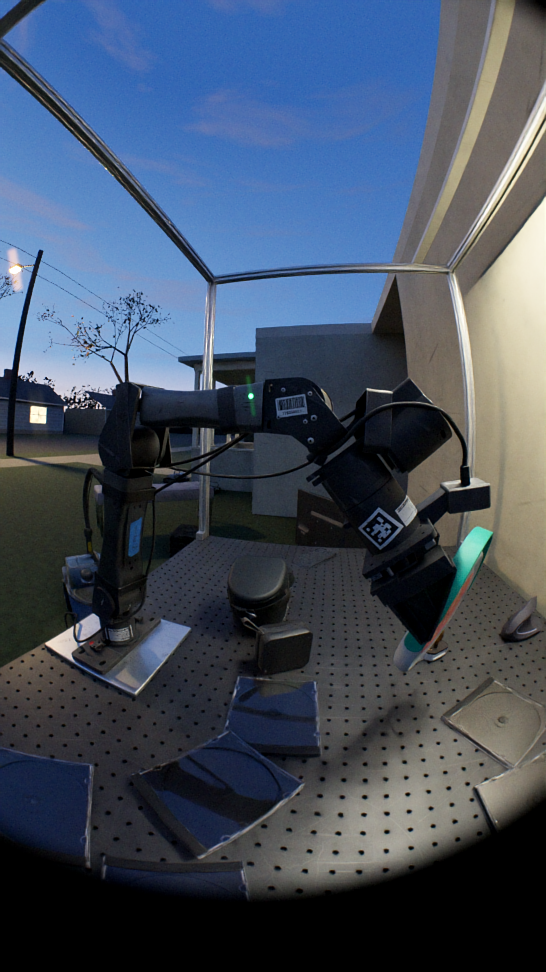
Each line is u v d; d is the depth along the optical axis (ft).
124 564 1.216
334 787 0.397
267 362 12.779
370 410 0.789
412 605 0.635
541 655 0.652
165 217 2.368
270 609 1.419
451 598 0.601
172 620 1.614
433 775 0.315
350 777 0.430
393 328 10.651
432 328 4.497
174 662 1.195
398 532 0.710
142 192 1.962
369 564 0.717
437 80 1.686
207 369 3.495
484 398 2.785
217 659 1.252
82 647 1.115
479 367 2.887
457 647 1.040
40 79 0.748
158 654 1.218
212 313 3.556
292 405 0.881
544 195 1.111
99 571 1.238
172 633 1.434
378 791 0.329
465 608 1.396
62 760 0.403
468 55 0.918
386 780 0.376
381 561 0.678
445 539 3.571
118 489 1.198
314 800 0.351
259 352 12.934
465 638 1.091
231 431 0.997
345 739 0.635
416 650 0.599
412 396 0.760
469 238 2.081
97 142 1.360
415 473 5.595
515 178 1.156
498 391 2.454
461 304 2.669
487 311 2.546
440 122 2.181
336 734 0.673
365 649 1.250
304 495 8.234
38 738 0.474
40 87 0.780
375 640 1.318
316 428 0.843
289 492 11.942
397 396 0.780
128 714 0.766
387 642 1.274
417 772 0.359
